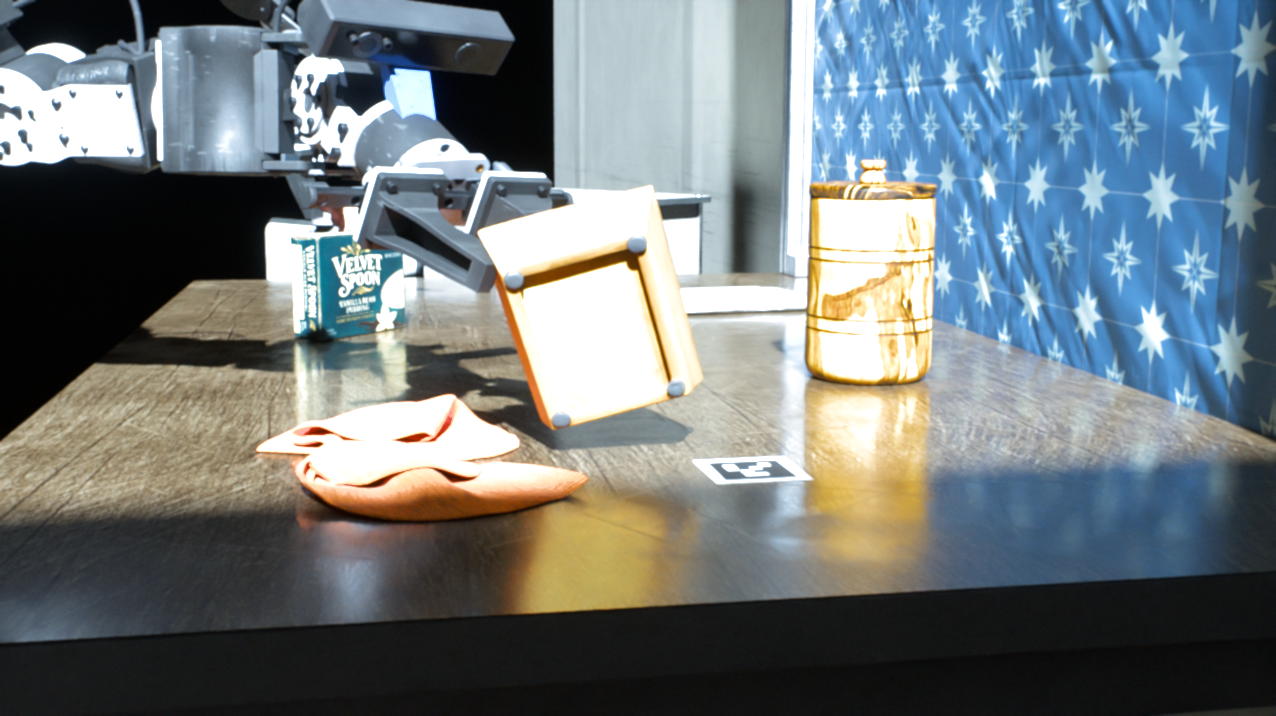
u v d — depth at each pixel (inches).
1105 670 23.31
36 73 34.48
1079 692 23.29
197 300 57.90
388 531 25.12
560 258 28.77
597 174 135.46
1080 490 28.22
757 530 25.30
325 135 33.07
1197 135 35.94
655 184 110.46
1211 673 23.68
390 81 32.23
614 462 30.37
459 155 31.65
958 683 22.86
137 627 20.27
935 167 53.03
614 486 28.34
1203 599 22.98
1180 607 22.92
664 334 29.78
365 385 39.19
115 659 19.96
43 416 34.83
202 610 20.99
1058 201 43.43
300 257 46.82
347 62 33.39
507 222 29.74
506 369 41.89
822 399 37.52
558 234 29.15
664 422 34.50
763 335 48.99
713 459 30.69
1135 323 39.13
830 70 65.13
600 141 133.40
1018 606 22.39
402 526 25.44
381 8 31.42
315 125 33.21
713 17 92.00
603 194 84.68
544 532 25.11
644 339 30.06
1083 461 30.68
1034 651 22.57
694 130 97.79
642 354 30.23
